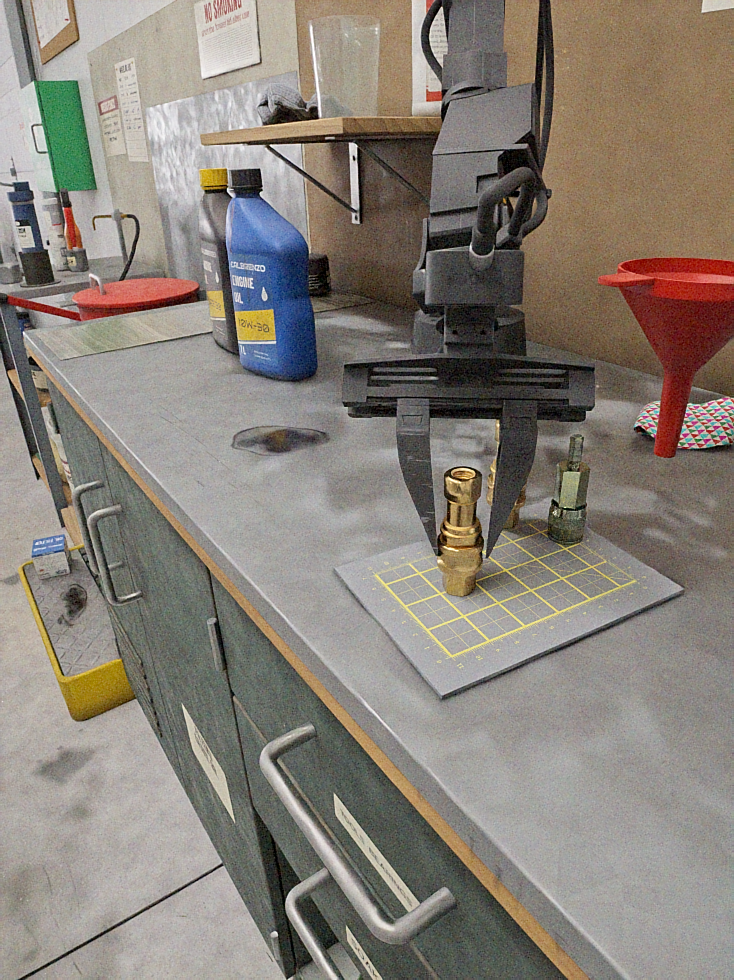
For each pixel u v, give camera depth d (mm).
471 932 344
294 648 395
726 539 456
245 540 476
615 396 720
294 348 773
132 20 1838
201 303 1241
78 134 2515
